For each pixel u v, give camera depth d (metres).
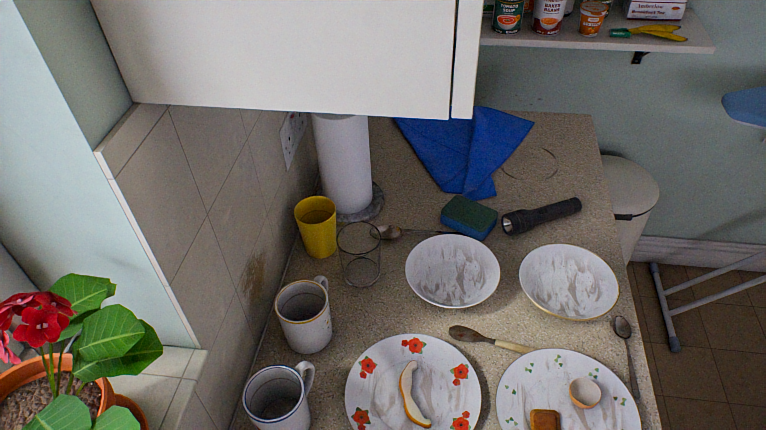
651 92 1.633
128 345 0.463
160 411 0.605
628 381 0.807
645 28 1.327
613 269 0.959
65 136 0.438
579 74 1.625
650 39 1.327
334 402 0.798
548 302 0.898
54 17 0.393
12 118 0.432
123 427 0.419
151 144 0.519
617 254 0.984
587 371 0.806
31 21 0.373
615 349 0.846
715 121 1.672
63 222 0.520
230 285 0.737
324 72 0.443
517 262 0.977
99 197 0.486
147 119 0.509
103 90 0.454
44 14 0.384
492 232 1.032
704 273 2.083
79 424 0.424
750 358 1.821
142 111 0.500
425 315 0.902
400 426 0.761
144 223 0.518
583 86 1.651
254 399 0.746
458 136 1.246
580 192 1.104
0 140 0.452
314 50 0.430
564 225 1.039
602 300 0.872
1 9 0.362
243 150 0.746
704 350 1.848
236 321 0.769
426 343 0.845
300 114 0.997
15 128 0.439
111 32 0.444
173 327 0.635
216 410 0.722
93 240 0.534
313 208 0.988
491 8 1.414
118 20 0.435
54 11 0.393
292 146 0.963
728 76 1.564
